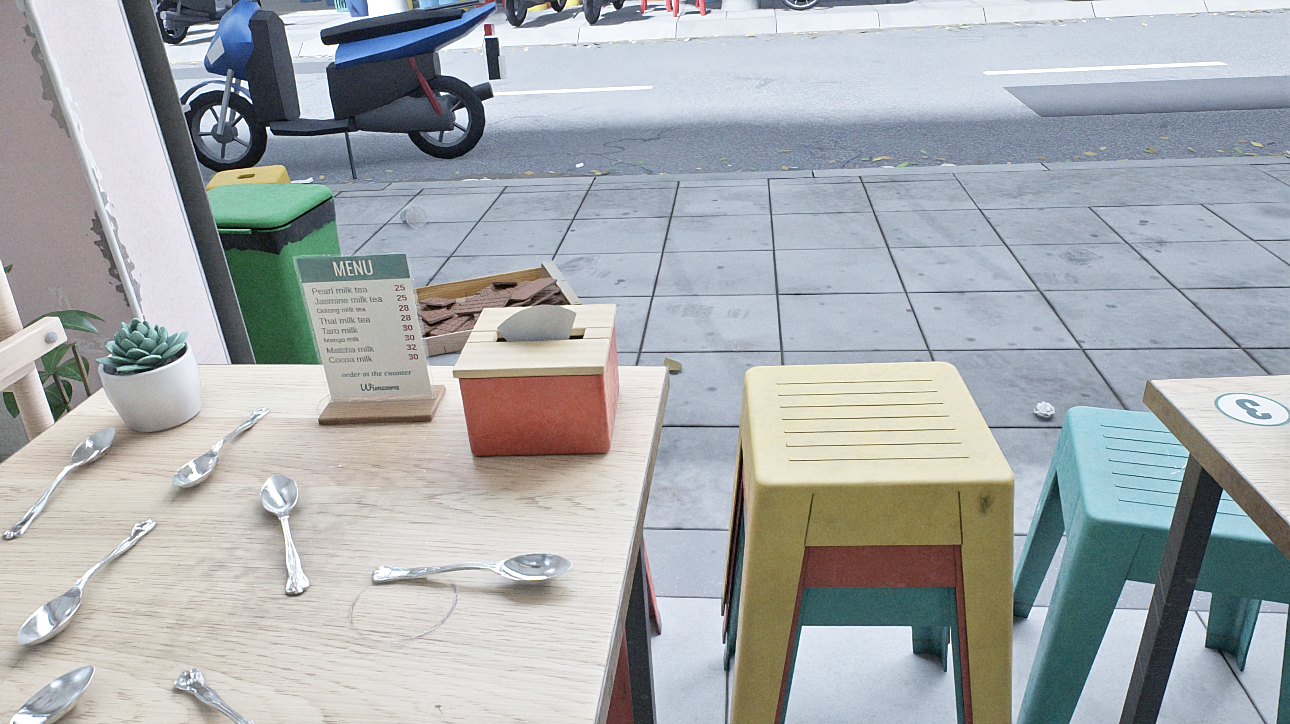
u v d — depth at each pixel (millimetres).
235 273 2215
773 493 985
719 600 1637
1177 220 3232
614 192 3960
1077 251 3027
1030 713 1219
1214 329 2465
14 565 691
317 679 569
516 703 542
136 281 1486
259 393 920
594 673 559
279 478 755
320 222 2285
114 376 826
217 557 685
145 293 1511
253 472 788
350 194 4190
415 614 616
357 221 3811
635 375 905
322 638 601
